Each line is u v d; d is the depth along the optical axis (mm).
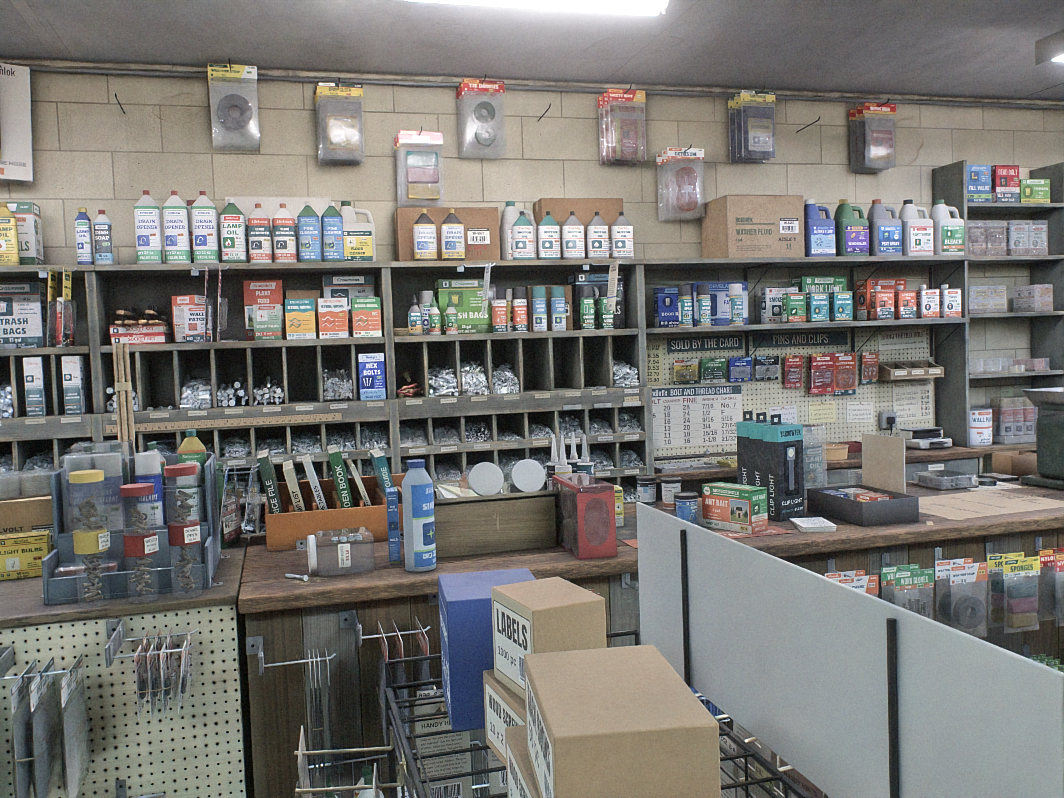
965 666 569
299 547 2735
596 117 4476
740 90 4520
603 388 4185
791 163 4759
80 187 3898
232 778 2253
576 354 4209
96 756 2171
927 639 602
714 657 910
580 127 4457
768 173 4727
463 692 894
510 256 4187
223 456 3778
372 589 2279
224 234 3745
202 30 3563
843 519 2842
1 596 2301
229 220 3744
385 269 3917
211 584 2318
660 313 4455
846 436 4882
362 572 2408
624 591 2530
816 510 2985
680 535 960
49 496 2632
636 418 4277
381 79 4188
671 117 4577
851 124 4819
